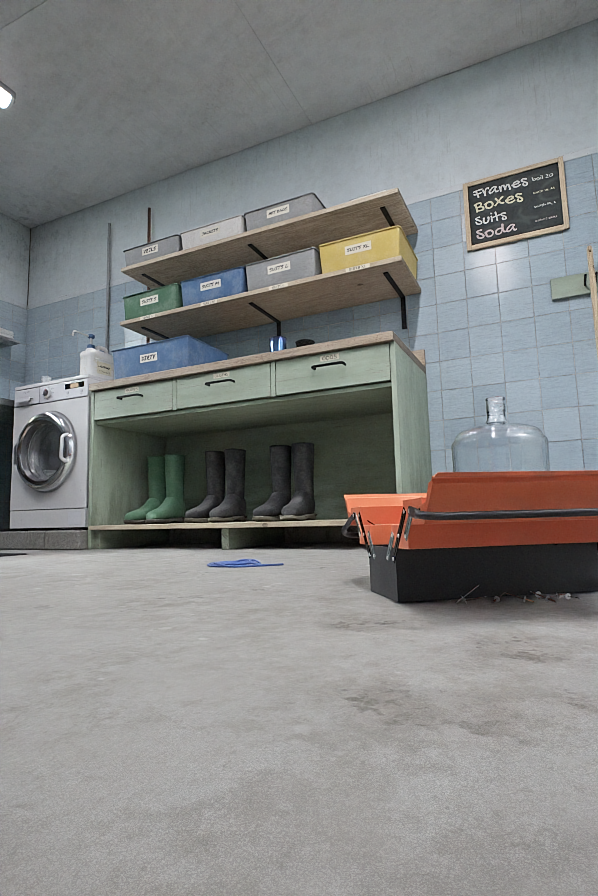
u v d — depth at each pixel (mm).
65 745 346
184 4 2371
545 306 2465
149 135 3174
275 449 2635
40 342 3958
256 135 3198
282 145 3203
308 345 2280
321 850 231
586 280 2382
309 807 265
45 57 2623
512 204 2565
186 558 1941
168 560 1870
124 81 2779
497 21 2494
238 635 654
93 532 2753
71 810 268
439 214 2731
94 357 3169
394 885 208
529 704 397
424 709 392
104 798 279
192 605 889
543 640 589
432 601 865
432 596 858
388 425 2716
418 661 519
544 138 2549
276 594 989
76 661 553
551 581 895
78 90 2829
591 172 2439
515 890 203
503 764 304
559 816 251
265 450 3013
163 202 3574
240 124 3105
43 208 3884
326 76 2781
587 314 2386
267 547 2494
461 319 2627
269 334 3100
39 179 3554
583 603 811
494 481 720
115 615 815
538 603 821
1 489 3759
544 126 2555
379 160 2914
